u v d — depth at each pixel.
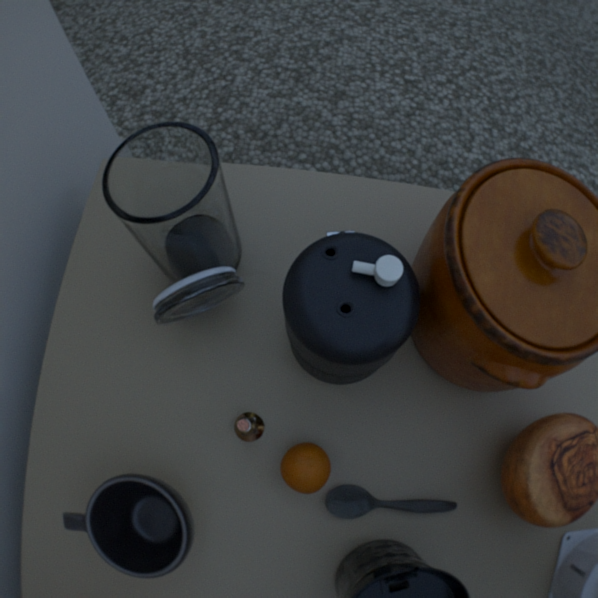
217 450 0.472
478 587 0.415
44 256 0.593
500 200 0.358
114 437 0.476
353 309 0.353
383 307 0.354
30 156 0.515
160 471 0.465
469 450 0.465
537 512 0.361
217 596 0.422
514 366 0.346
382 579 0.293
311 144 1.490
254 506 0.454
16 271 0.526
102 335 0.511
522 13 1.748
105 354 0.504
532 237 0.329
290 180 0.563
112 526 0.413
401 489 0.455
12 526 0.501
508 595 0.409
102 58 1.670
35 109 0.500
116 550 0.393
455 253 0.342
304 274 0.363
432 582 0.305
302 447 0.432
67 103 0.575
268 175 0.566
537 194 0.360
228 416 0.483
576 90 1.591
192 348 0.505
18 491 0.529
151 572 0.366
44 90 0.508
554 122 1.529
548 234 0.320
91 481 0.461
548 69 1.623
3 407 0.507
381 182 0.560
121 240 0.545
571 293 0.335
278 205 0.553
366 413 0.481
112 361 0.502
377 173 1.453
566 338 0.325
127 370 0.498
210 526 0.447
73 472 0.463
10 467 0.515
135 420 0.482
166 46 1.668
